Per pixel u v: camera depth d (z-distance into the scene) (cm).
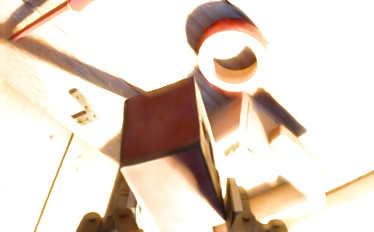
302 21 34.6
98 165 65.0
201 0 37.2
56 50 49.7
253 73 39.2
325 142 44.5
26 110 61.8
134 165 19.8
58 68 52.2
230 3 36.8
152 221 22.8
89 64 49.4
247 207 21.1
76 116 58.5
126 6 41.0
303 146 41.6
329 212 49.4
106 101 53.5
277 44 37.4
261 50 36.2
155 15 40.5
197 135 19.2
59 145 62.5
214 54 41.3
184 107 21.1
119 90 50.9
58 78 53.7
